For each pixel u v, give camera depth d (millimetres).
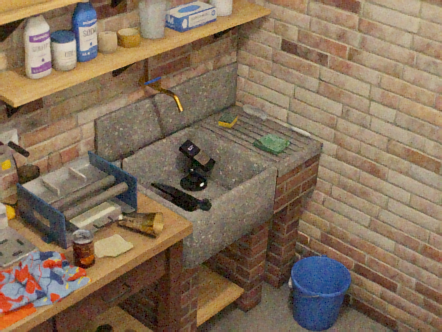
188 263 2981
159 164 3404
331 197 3569
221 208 2995
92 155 2882
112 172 2829
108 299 2598
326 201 3596
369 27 3085
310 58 3357
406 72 3041
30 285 2349
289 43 3410
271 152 3342
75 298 2410
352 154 3387
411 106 3080
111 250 2593
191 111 3506
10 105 2666
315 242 3744
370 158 3322
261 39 3517
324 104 3397
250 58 3607
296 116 3538
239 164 3339
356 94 3257
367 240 3507
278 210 3385
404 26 2969
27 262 2439
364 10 3072
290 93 3511
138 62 3153
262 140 3379
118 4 2877
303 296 3434
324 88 3365
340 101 3328
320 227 3683
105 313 3281
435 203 3169
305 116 3503
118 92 3129
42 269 2394
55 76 2608
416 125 3097
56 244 2613
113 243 2627
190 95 3456
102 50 2793
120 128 3176
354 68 3211
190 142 3421
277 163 3275
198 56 3442
